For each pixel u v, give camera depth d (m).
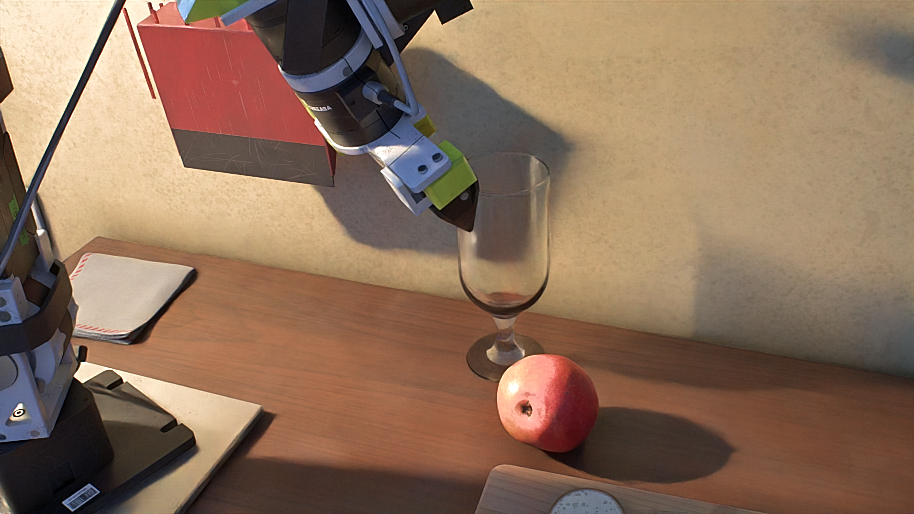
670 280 0.739
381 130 0.516
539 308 0.806
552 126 0.704
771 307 0.718
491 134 0.729
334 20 0.463
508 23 0.672
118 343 0.779
